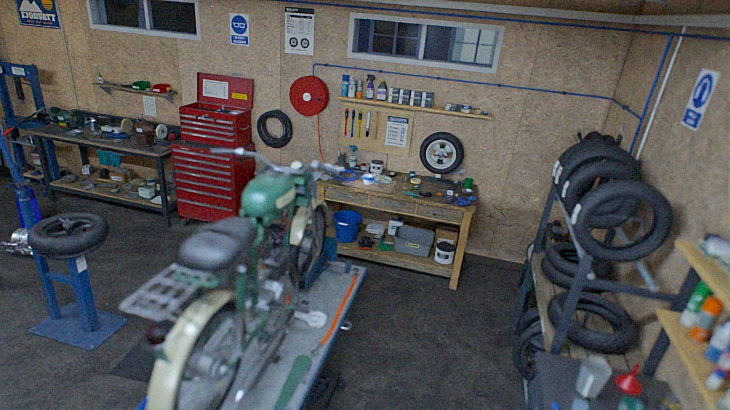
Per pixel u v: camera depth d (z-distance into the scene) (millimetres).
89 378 2907
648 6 3286
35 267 3976
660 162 2598
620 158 2605
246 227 1740
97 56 4943
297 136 4653
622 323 2445
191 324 1564
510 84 3886
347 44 4137
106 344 3193
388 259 4233
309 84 4200
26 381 2847
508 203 4313
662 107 2713
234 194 4525
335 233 4430
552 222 4267
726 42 2133
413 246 4220
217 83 4645
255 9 4245
